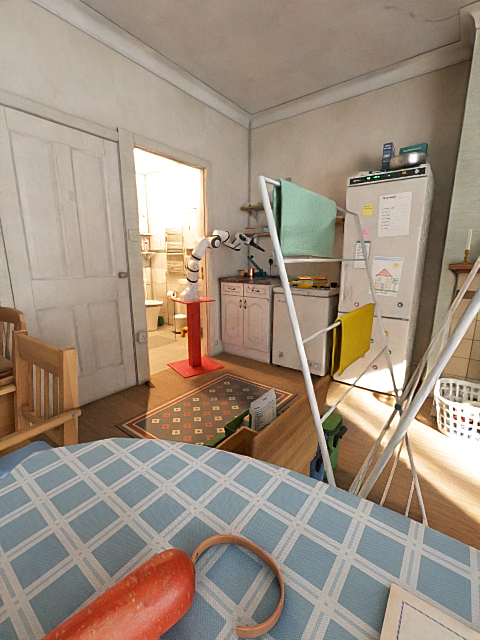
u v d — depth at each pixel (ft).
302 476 1.081
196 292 9.341
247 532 0.861
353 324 2.493
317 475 4.397
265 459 2.596
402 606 0.669
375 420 6.758
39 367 2.969
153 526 0.879
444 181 7.856
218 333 11.259
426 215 7.124
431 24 6.506
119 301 7.795
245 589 0.713
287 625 0.643
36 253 6.156
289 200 1.929
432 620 0.643
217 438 4.565
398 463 5.350
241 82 8.679
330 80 8.573
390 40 6.988
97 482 1.050
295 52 7.403
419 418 6.845
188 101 8.735
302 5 6.020
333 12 6.191
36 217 6.073
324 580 0.733
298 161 10.203
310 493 1.003
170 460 1.164
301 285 9.115
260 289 9.805
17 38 5.454
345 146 9.201
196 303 9.495
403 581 0.731
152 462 1.153
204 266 10.357
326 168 9.667
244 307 10.257
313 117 9.644
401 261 7.022
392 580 0.733
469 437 5.969
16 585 0.721
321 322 8.682
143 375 8.653
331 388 8.402
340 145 9.286
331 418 5.030
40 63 5.778
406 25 6.535
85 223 6.863
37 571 0.753
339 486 4.811
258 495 0.994
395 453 5.622
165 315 16.298
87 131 6.607
